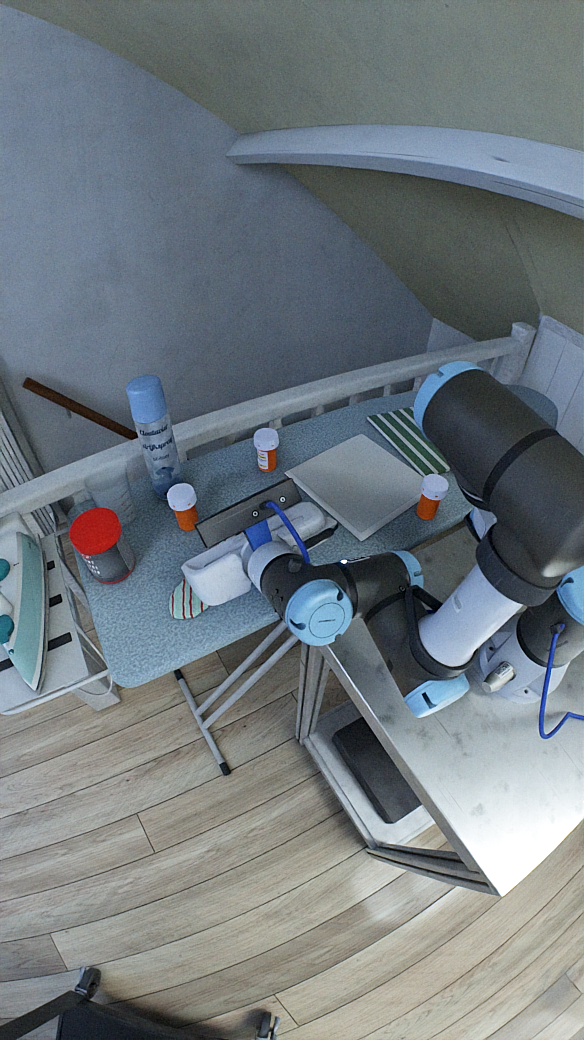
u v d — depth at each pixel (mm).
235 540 550
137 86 828
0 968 594
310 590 374
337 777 1044
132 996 637
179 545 651
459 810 396
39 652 506
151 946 770
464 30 283
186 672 1402
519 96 363
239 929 835
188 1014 617
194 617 567
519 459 237
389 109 600
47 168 899
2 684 488
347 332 2062
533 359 1248
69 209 1043
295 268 1659
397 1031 573
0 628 459
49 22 501
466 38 298
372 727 511
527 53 265
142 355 1593
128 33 564
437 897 886
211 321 1650
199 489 735
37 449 1598
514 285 1095
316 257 1665
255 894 915
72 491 728
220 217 1340
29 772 1104
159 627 555
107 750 1194
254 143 1040
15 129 741
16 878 843
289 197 1399
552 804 385
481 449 260
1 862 868
